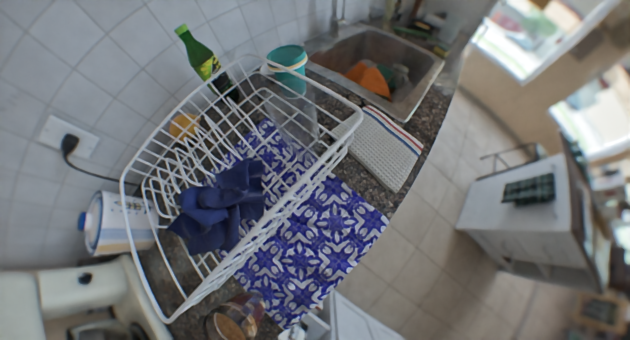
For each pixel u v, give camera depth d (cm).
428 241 96.6
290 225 23.7
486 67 110.2
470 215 88.9
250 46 33.7
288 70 20.3
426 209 106.3
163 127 27.8
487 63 105.9
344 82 35.3
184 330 14.5
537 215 35.3
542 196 33.8
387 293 84.5
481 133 132.7
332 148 14.9
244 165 23.4
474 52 110.1
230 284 19.7
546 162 39.7
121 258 16.4
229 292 19.1
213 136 31.4
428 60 44.9
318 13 39.8
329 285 19.5
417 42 47.7
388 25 54.5
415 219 104.2
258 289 19.5
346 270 20.4
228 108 34.5
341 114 31.8
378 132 28.4
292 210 22.4
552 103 60.7
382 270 91.7
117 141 17.9
